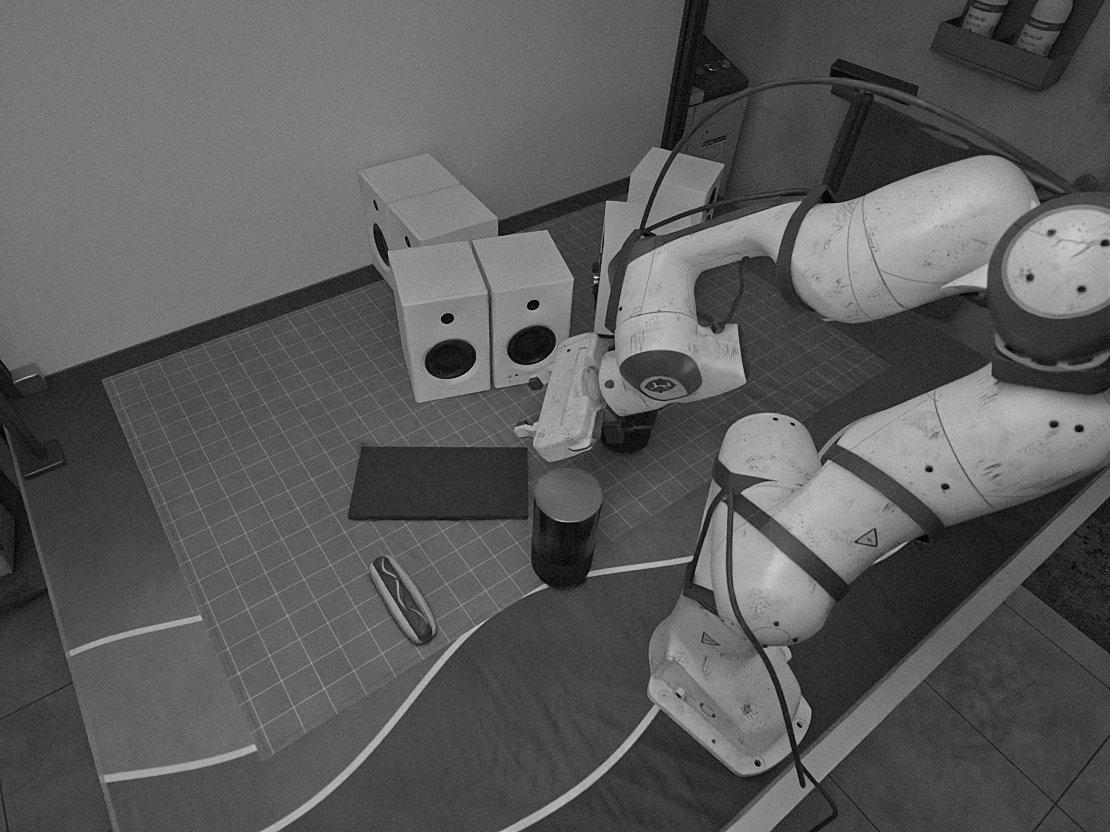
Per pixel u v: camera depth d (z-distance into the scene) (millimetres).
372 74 1268
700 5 1577
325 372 1289
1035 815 1615
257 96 1175
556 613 979
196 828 781
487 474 1119
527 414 1238
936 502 552
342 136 1308
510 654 935
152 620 947
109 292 1231
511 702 892
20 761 1603
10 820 1522
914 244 557
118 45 1018
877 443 578
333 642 935
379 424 1207
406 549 1038
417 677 909
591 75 1567
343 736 855
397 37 1254
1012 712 1778
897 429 570
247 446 1161
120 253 1201
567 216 1697
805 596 592
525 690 903
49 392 1227
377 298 1446
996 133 1607
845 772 1662
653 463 1173
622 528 1080
